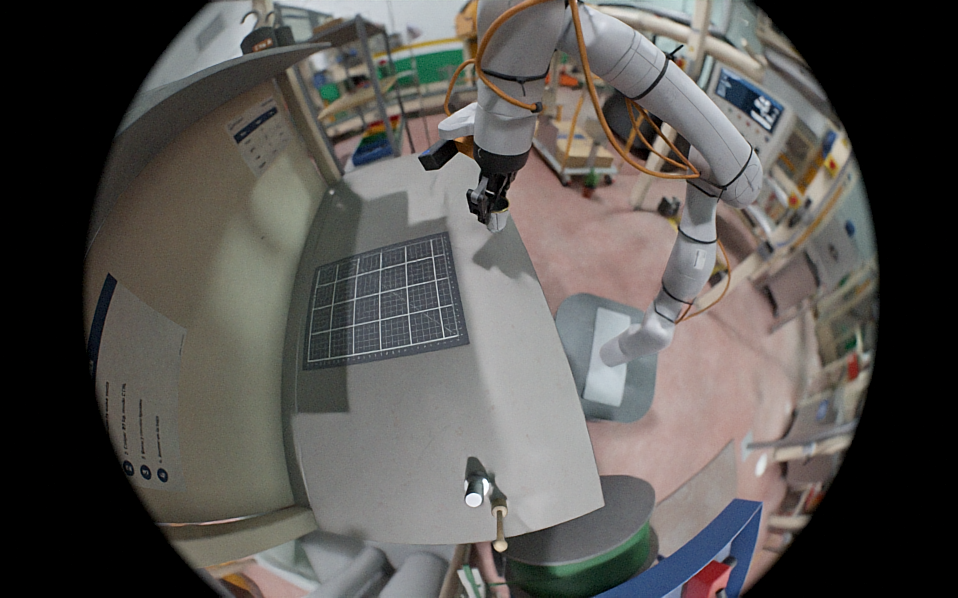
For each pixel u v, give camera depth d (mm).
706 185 184
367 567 316
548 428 253
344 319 337
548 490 211
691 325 1019
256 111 205
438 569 372
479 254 388
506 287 355
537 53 112
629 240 1343
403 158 585
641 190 1353
